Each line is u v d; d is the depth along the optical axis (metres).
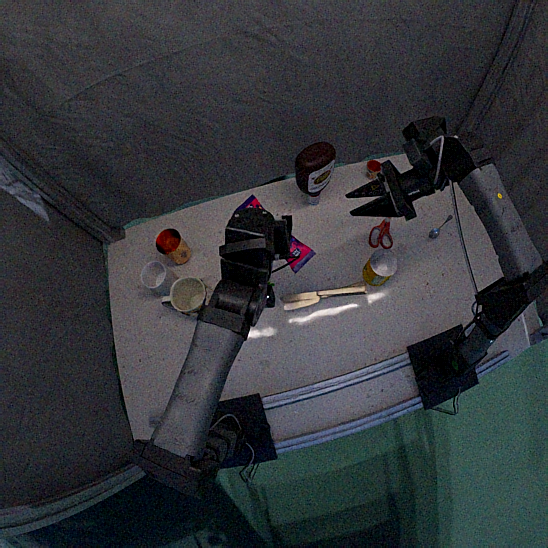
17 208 0.494
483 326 0.430
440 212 0.862
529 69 0.455
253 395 0.695
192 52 0.453
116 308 0.837
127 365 0.775
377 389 0.707
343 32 0.484
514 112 0.605
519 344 0.693
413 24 0.462
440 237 0.834
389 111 0.753
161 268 0.816
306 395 0.692
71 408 0.520
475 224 0.839
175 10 0.356
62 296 0.631
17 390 0.375
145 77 0.471
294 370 0.744
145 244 0.903
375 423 0.651
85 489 0.383
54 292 0.601
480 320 0.443
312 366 0.744
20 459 0.286
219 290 0.375
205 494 0.294
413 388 0.697
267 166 0.872
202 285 0.727
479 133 0.805
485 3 0.362
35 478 0.298
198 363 0.328
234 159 0.790
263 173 0.894
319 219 0.883
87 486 0.409
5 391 0.341
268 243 0.383
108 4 0.289
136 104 0.528
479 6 0.378
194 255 0.875
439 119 0.416
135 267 0.878
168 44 0.417
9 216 0.464
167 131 0.630
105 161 0.637
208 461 0.314
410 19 0.449
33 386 0.425
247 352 0.769
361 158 0.932
